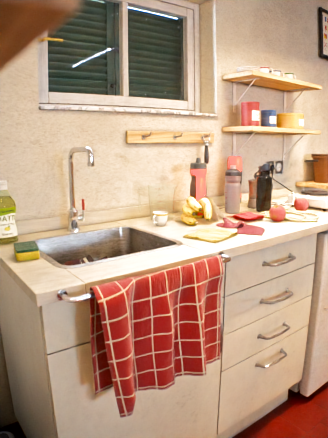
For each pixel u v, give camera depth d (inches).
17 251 39.72
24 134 51.27
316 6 88.69
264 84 76.42
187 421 47.04
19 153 51.25
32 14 4.17
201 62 73.80
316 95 92.61
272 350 56.39
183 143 68.44
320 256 60.57
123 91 65.02
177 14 69.46
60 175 55.39
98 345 34.27
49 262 39.65
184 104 73.38
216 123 72.66
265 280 52.33
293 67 85.37
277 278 54.08
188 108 74.12
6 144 49.98
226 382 50.63
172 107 71.75
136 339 35.77
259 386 55.93
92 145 57.80
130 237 56.60
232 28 71.95
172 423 45.38
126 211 62.54
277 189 86.33
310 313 63.19
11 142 50.35
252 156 80.27
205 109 74.63
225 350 49.33
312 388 65.40
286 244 54.22
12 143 50.45
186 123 68.22
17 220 52.40
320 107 94.37
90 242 53.93
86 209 58.73
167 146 66.38
